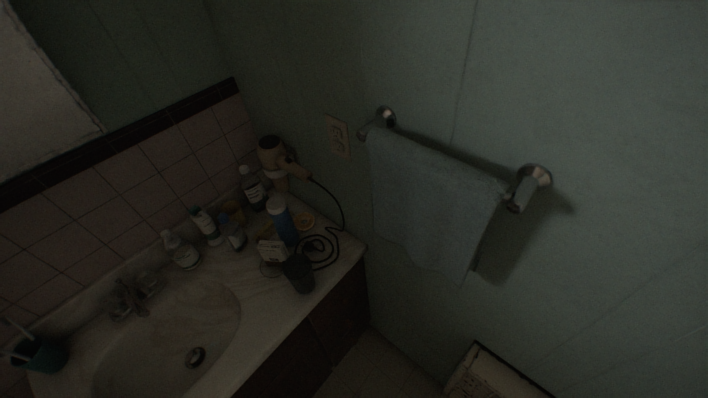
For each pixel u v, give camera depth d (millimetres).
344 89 599
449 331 969
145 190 840
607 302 488
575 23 305
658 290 418
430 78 455
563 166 401
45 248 722
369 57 508
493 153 461
